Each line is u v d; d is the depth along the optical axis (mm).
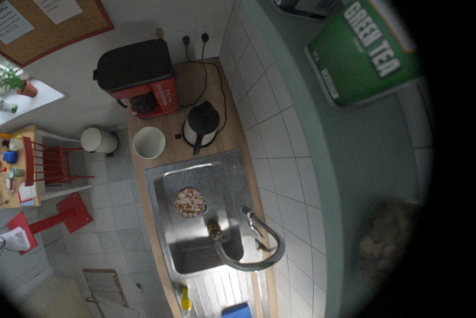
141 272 1312
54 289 998
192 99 707
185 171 811
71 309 955
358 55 64
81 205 1426
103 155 1544
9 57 343
